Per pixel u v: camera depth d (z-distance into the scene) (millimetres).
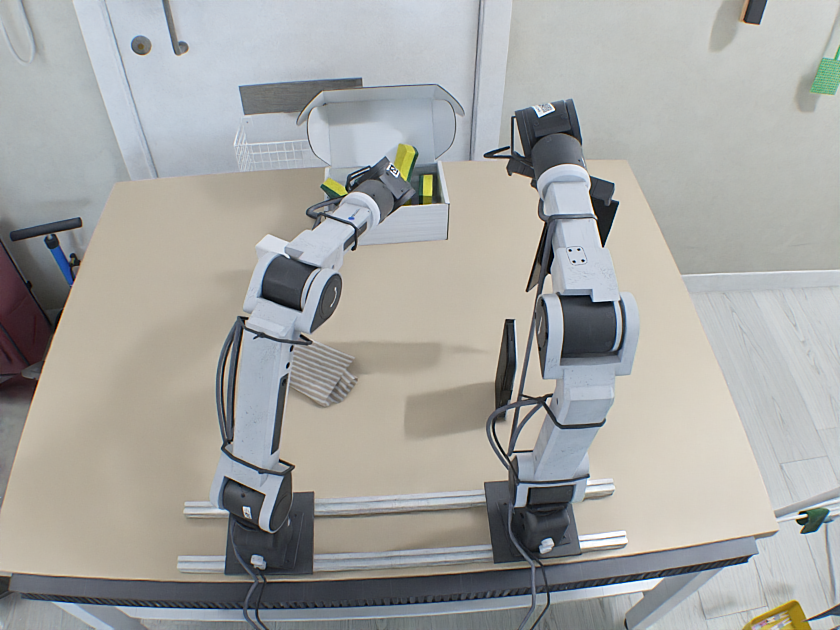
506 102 1580
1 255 1593
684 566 884
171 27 1282
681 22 1417
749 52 1482
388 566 876
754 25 1419
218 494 769
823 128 1679
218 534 906
